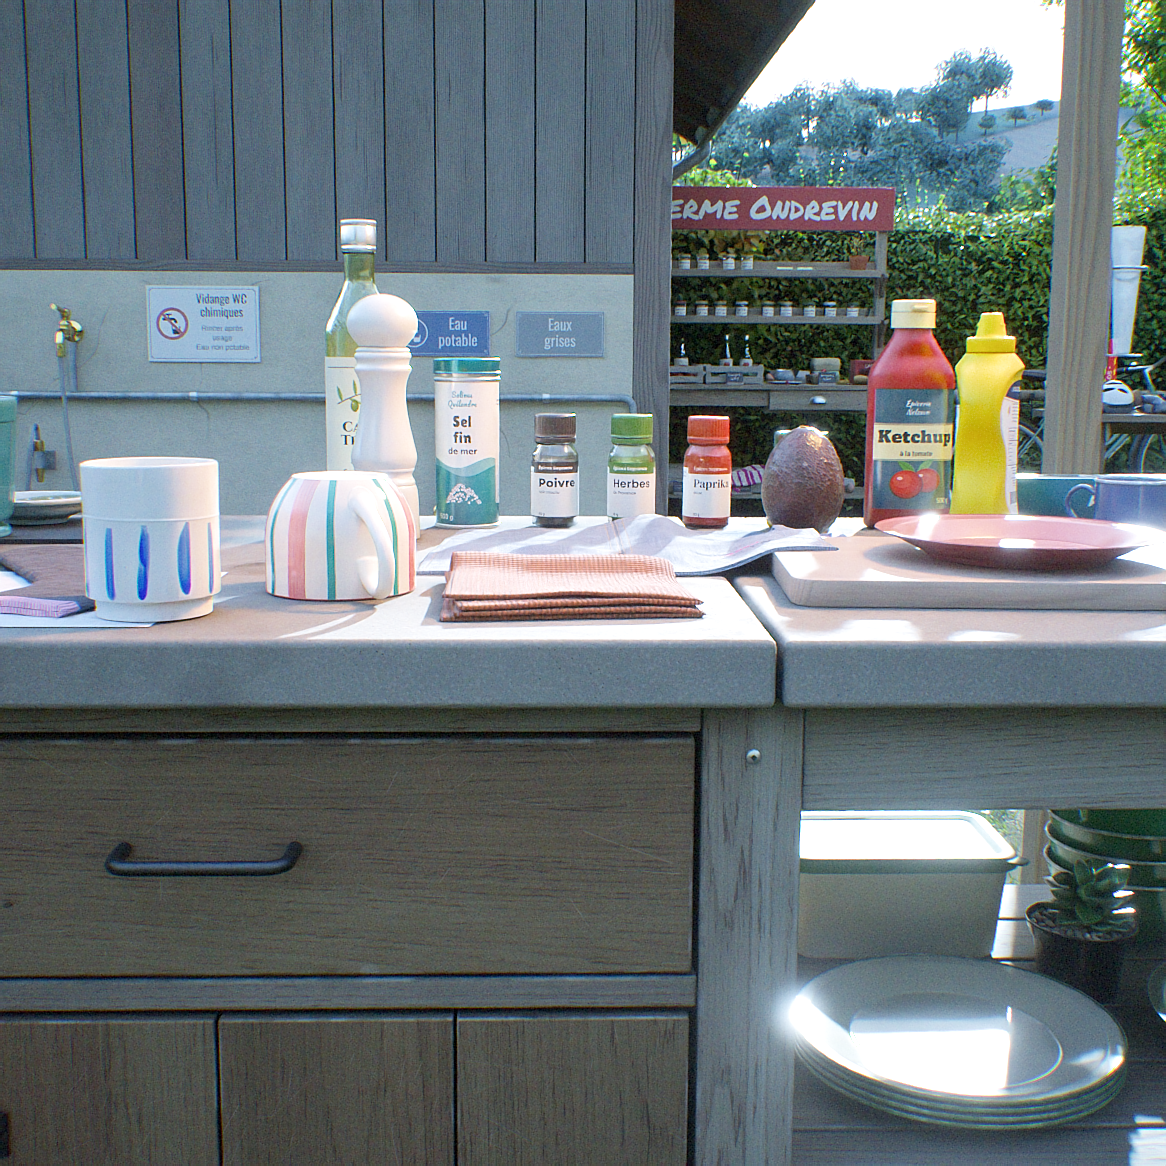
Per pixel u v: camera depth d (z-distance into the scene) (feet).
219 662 2.671
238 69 12.635
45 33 12.545
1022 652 2.713
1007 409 4.047
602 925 2.876
